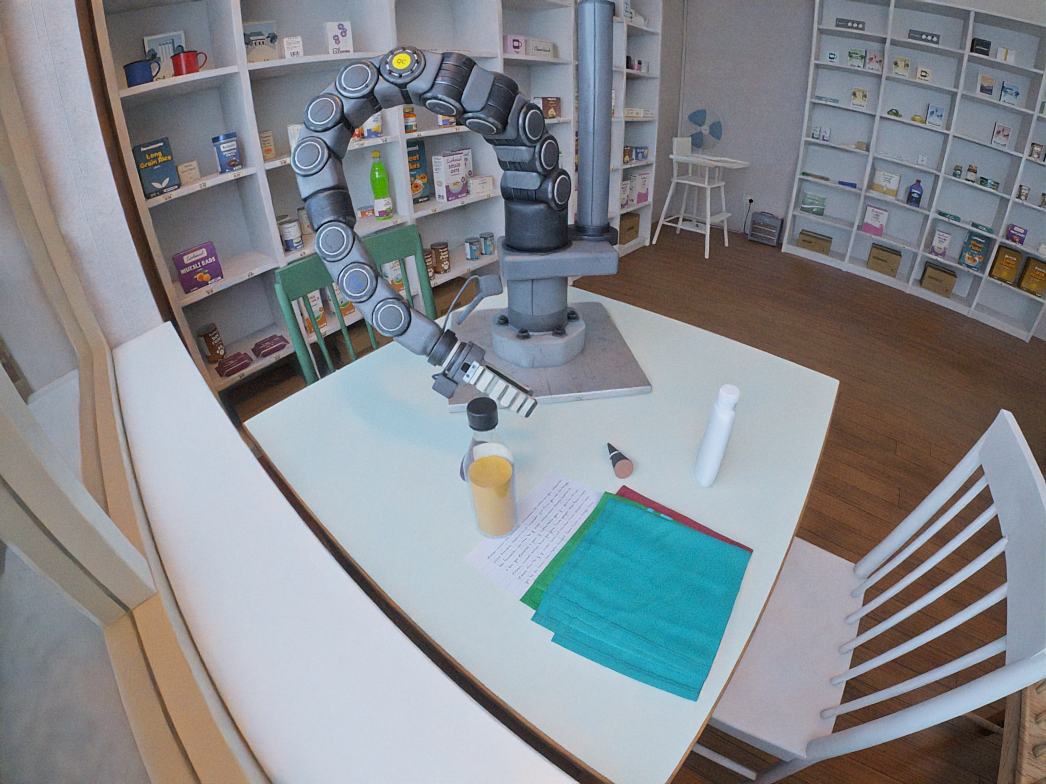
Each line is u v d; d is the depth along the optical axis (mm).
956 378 1937
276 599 376
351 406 677
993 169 2182
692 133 3511
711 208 4167
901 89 2417
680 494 518
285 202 1580
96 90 860
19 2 375
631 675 340
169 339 852
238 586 382
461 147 2144
